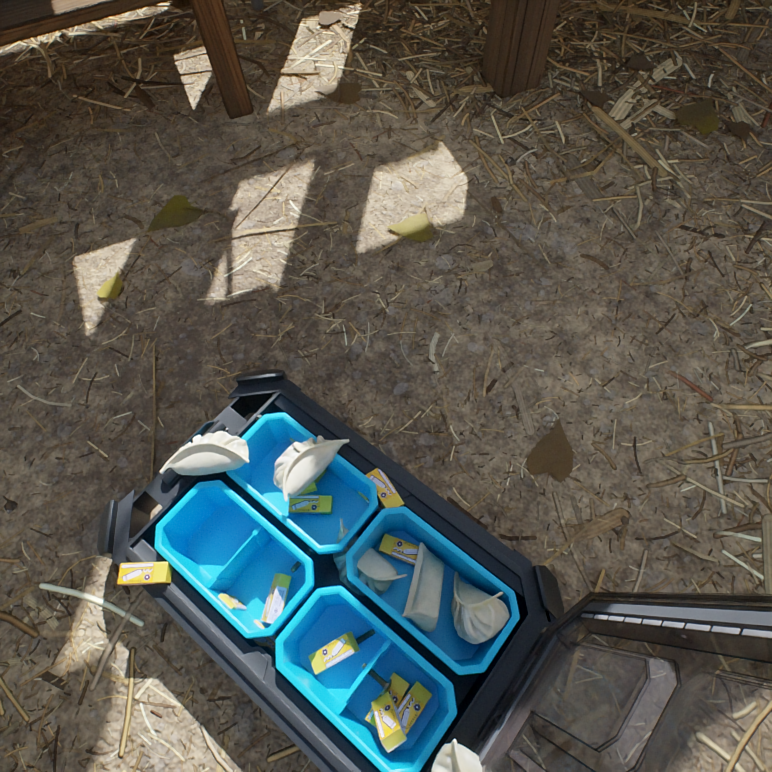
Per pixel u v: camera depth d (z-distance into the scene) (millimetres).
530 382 630
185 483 532
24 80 921
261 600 523
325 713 430
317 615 504
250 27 957
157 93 889
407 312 679
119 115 870
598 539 550
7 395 654
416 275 704
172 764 483
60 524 582
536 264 703
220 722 495
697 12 918
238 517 560
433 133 813
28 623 540
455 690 486
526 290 686
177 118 860
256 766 480
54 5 662
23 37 661
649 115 814
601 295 677
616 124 809
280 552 543
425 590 478
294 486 497
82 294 716
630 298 674
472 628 459
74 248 751
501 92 835
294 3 983
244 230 751
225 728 493
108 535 501
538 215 739
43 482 604
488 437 603
